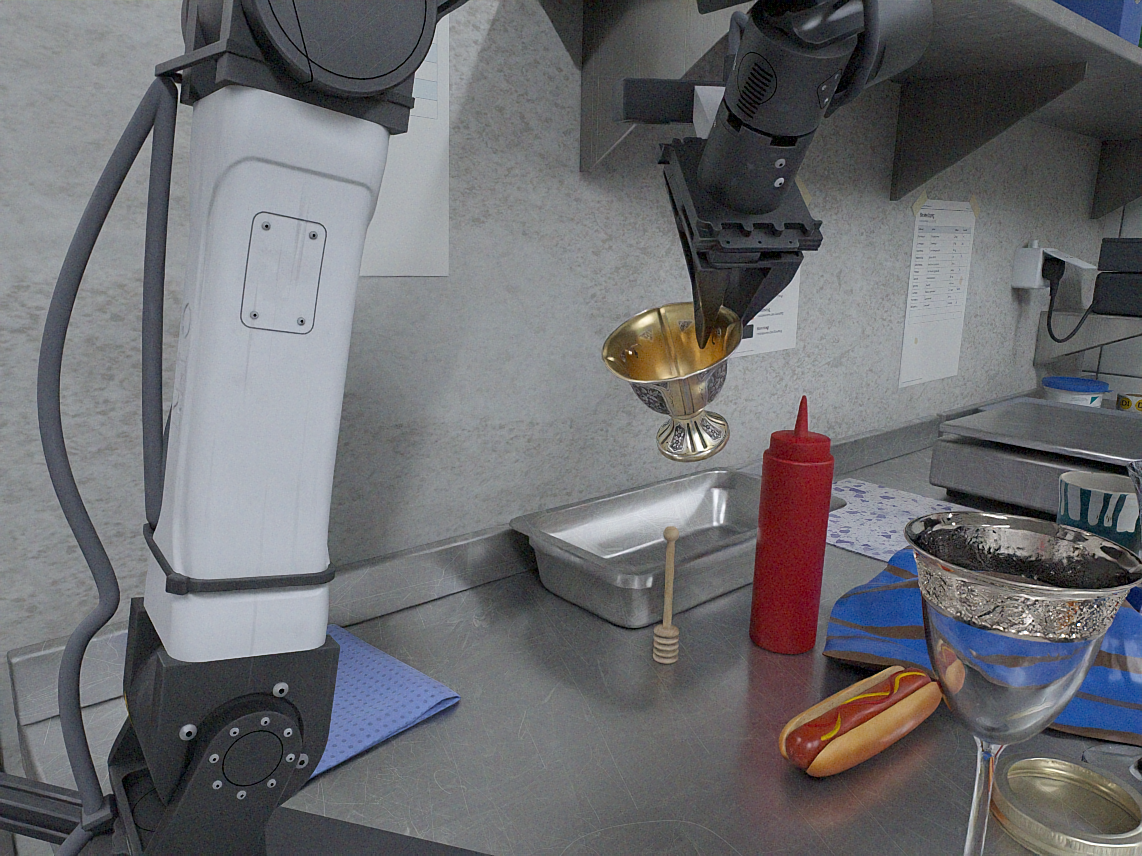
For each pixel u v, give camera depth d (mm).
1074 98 1259
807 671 645
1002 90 1084
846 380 1234
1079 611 310
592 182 840
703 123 536
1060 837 446
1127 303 1575
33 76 522
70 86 535
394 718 558
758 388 1091
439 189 725
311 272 293
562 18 780
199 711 290
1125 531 791
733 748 545
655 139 887
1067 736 566
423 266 728
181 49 574
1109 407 1760
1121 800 494
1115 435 1039
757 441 1111
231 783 294
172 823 284
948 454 1083
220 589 287
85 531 321
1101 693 616
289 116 271
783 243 495
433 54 698
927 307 1359
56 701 561
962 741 558
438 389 762
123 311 579
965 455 1066
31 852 603
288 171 277
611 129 783
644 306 922
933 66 1058
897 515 1018
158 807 323
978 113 1110
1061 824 452
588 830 466
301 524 308
